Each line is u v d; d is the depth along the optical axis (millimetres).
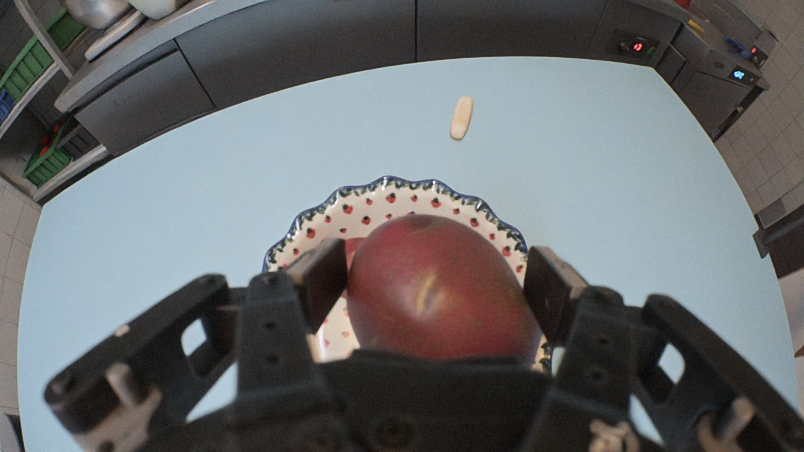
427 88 455
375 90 456
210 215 362
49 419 181
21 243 546
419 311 88
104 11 312
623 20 555
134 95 483
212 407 252
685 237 326
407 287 90
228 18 434
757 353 220
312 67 618
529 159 387
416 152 394
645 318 55
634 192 362
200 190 382
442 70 479
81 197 401
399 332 88
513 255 243
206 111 632
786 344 203
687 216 342
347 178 379
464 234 108
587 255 323
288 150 405
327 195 368
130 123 545
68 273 320
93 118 463
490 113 428
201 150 419
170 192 384
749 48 531
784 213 834
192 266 329
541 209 352
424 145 400
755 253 300
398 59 653
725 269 296
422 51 642
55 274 318
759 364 210
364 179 377
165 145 436
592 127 419
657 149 403
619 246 326
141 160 425
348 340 281
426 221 111
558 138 406
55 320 275
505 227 250
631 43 623
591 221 343
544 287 86
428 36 604
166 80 496
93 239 351
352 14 515
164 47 422
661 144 410
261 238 344
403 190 272
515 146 398
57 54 304
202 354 63
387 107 436
